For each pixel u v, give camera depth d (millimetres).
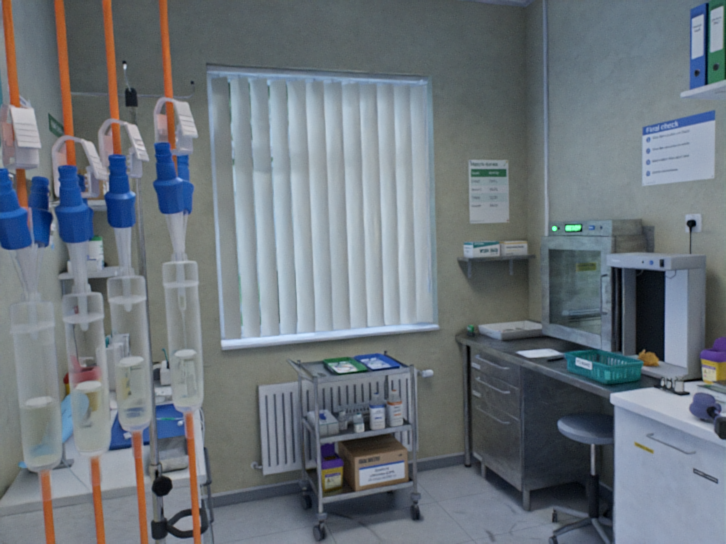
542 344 3422
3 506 1572
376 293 3696
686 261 2500
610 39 3110
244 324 3495
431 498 3426
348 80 3667
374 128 3607
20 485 1698
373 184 3640
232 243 3384
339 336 3550
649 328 2836
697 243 2660
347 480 3218
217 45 3247
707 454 1990
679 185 2737
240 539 3041
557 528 3041
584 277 3518
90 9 3039
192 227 3269
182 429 2131
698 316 2541
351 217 3636
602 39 3168
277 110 3442
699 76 2261
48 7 2724
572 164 3468
